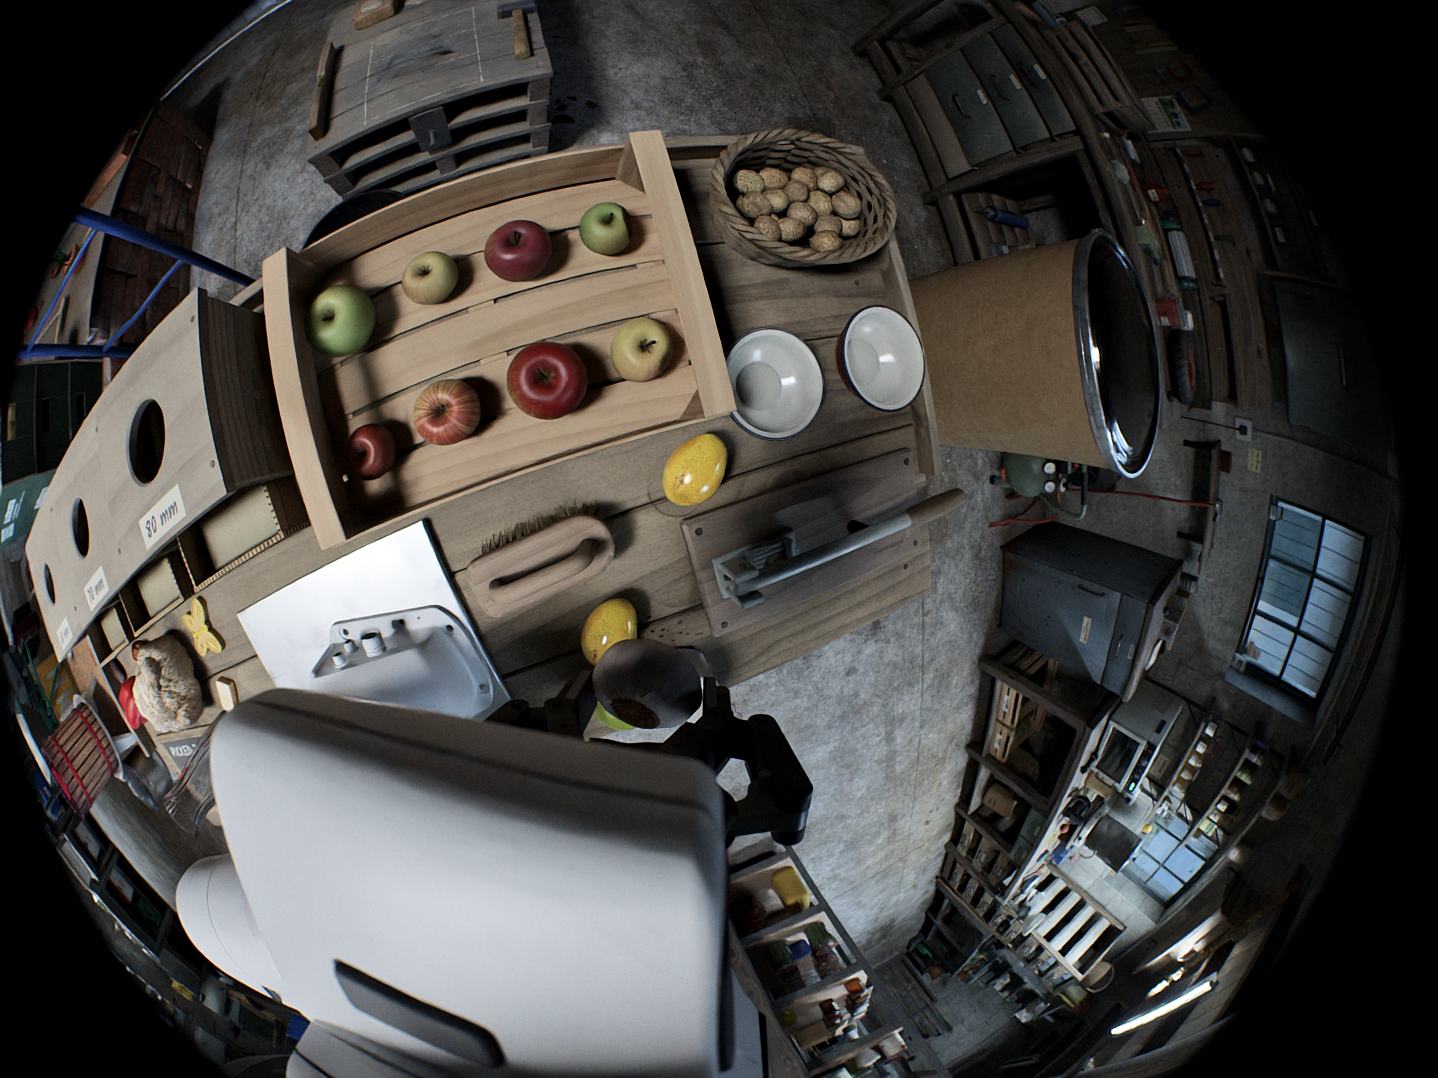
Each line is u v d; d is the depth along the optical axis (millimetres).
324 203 698
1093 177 575
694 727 166
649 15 736
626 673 202
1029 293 620
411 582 406
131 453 150
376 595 396
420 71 390
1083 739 1326
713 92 939
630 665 203
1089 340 514
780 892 1697
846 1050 798
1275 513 597
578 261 376
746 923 1701
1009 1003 2392
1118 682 1245
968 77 659
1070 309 536
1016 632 1841
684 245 320
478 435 397
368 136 483
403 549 395
